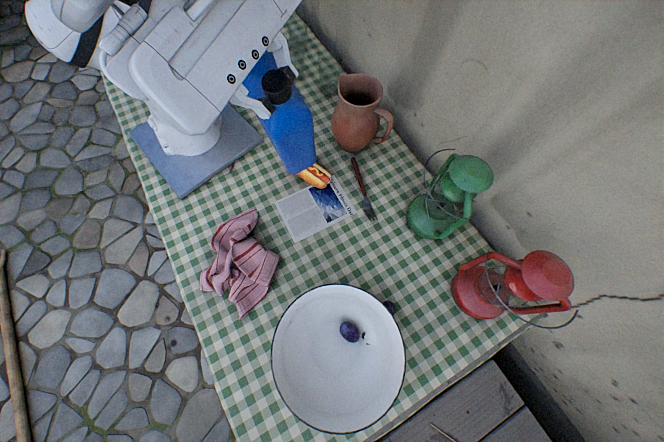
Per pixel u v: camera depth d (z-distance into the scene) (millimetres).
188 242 697
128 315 1343
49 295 1380
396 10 662
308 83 897
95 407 1203
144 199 1580
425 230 669
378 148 801
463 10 520
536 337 765
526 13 434
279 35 291
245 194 747
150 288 1392
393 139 812
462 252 684
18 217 1545
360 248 689
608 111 402
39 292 1387
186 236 703
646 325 494
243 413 561
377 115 690
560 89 441
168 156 774
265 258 645
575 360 679
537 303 638
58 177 1641
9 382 1209
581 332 624
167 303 1362
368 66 866
